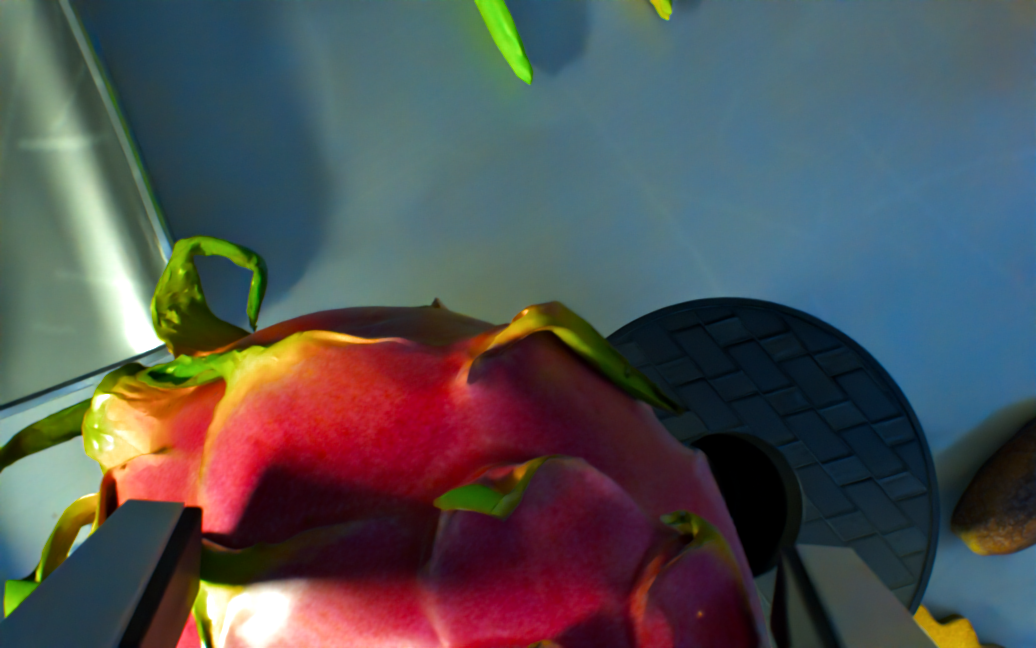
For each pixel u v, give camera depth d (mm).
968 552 415
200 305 238
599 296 417
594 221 419
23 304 410
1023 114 426
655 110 422
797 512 320
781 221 421
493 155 419
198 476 196
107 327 410
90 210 413
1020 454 397
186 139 416
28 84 415
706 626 171
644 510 179
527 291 417
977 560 415
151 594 156
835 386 316
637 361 315
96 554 162
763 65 424
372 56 420
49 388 407
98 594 153
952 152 424
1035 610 415
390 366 192
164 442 210
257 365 197
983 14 428
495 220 418
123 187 407
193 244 228
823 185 422
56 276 411
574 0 424
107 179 410
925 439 315
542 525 173
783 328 317
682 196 420
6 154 413
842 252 421
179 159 416
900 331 420
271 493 185
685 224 420
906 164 423
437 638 169
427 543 172
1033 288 422
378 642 171
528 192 419
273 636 178
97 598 152
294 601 177
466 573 170
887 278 421
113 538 166
